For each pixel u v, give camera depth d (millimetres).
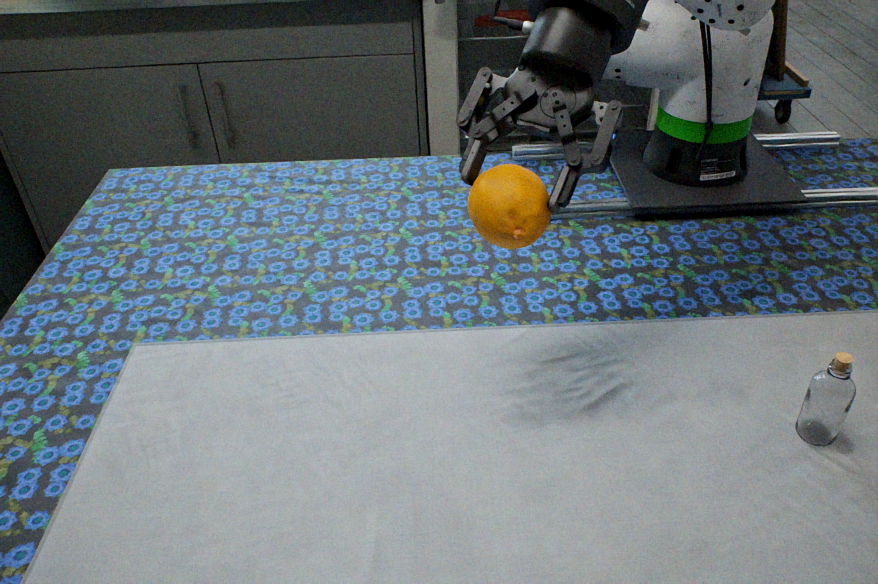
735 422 745
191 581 620
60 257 1026
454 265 984
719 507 664
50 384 820
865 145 1233
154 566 633
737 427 740
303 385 806
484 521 659
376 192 1150
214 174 1213
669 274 953
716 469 699
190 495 692
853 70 3624
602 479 693
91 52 1770
